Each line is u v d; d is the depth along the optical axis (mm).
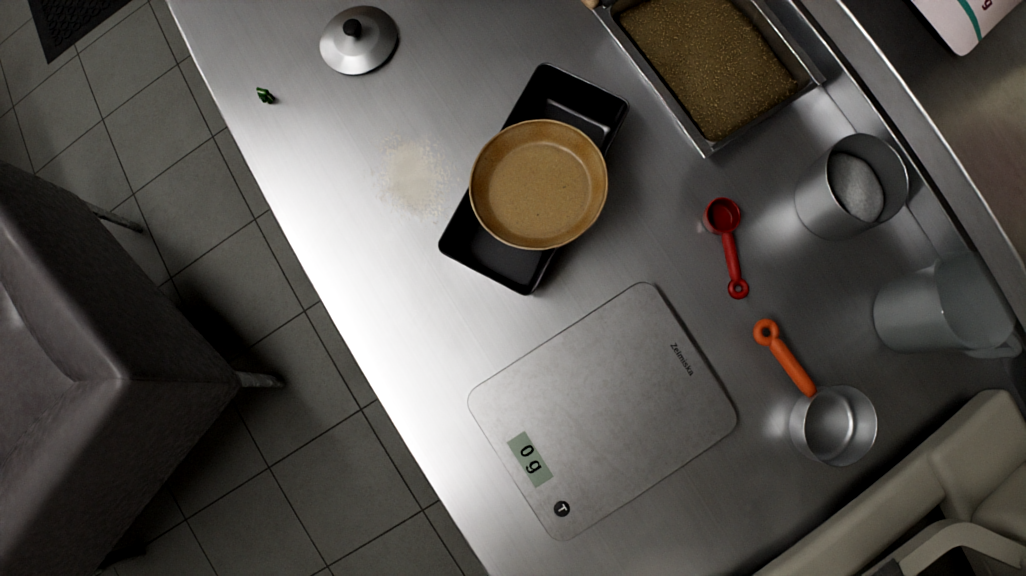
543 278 751
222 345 1669
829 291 736
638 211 759
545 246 664
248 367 1658
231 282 1693
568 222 684
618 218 758
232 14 822
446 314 750
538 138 706
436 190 772
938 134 321
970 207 325
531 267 751
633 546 703
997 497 599
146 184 1748
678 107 734
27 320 998
